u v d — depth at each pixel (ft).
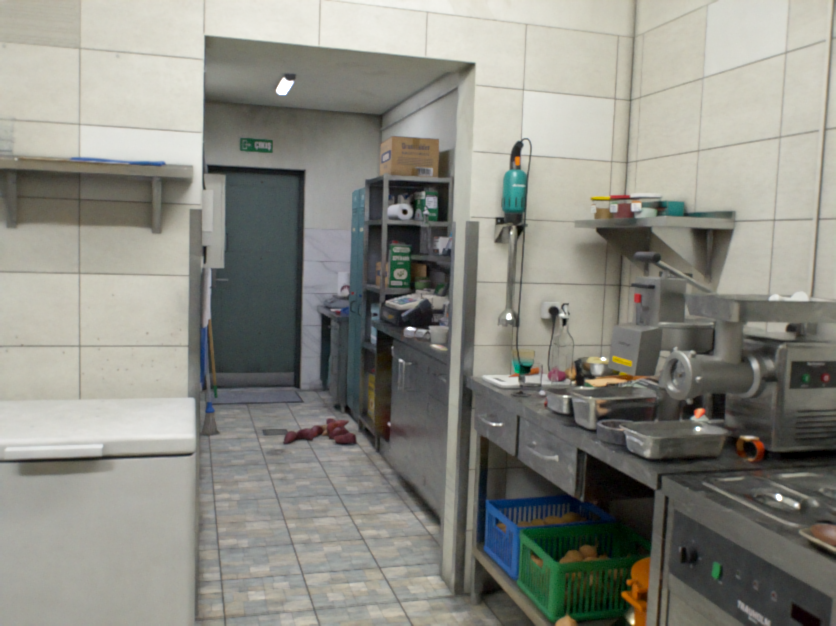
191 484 7.258
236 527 12.474
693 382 6.229
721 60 8.572
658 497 6.081
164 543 7.218
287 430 18.969
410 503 13.942
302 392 23.783
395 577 10.816
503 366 10.224
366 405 19.148
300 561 11.241
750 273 8.103
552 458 7.527
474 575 10.013
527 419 8.150
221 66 17.956
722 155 8.548
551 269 10.279
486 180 9.916
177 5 8.723
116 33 8.578
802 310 6.255
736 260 8.315
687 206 9.151
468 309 10.008
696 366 6.252
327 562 11.241
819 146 7.173
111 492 7.046
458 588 10.341
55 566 6.973
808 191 7.339
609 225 9.204
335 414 20.918
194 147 8.917
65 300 8.694
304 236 23.714
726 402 6.915
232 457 16.456
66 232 8.632
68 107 8.518
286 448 17.326
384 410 17.059
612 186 10.409
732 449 6.668
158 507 7.173
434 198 17.332
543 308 10.215
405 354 14.294
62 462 6.907
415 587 10.522
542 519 10.074
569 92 10.114
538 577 8.331
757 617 4.901
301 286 24.066
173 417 7.836
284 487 14.587
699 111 8.944
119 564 7.124
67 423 7.425
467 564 10.351
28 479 6.843
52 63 8.432
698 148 8.964
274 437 18.251
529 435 8.161
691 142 9.085
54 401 8.368
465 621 9.611
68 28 8.447
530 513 10.536
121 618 7.174
